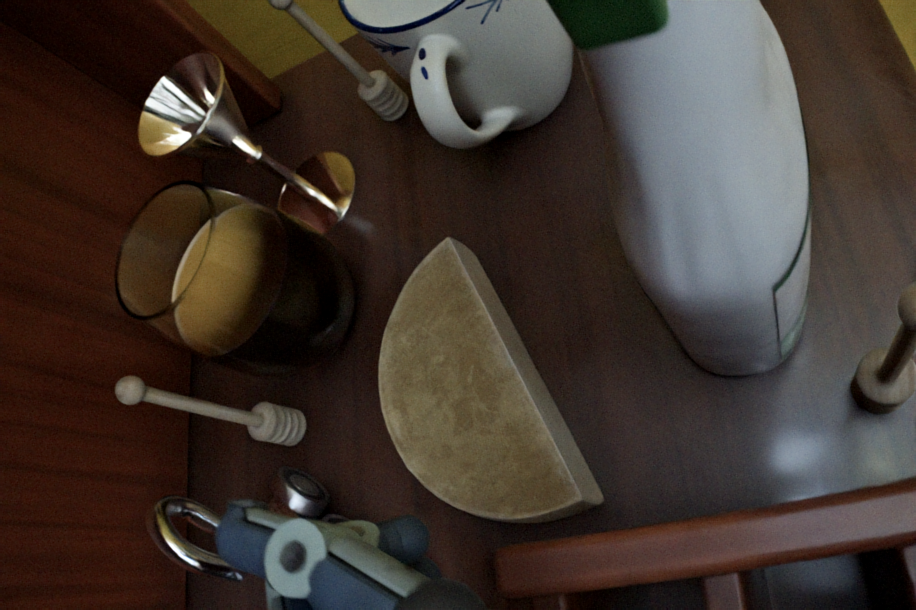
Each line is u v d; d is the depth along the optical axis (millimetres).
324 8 480
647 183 148
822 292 252
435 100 244
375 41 265
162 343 384
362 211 375
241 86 409
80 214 353
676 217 152
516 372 269
